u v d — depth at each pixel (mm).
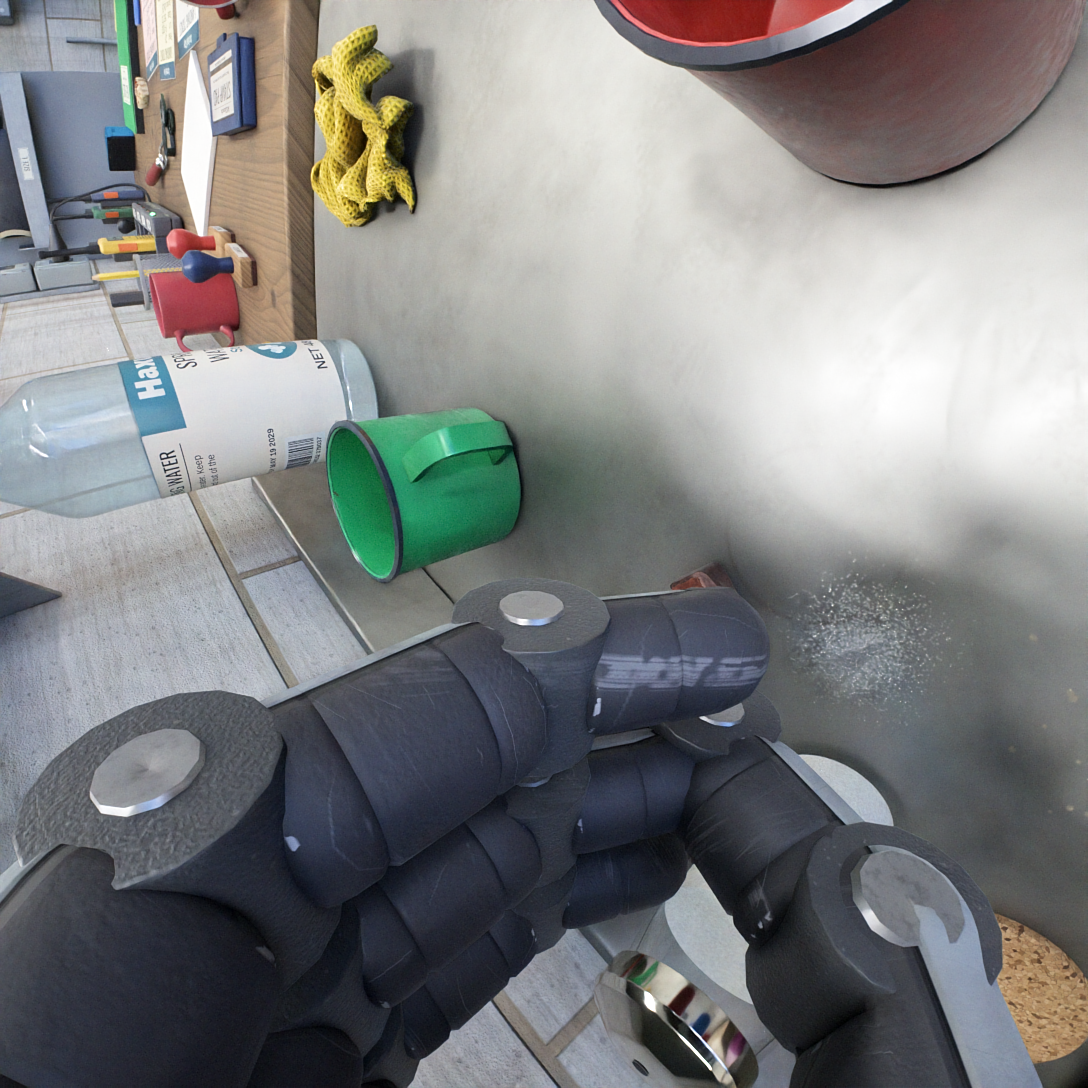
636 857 74
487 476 240
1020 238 82
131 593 329
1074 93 59
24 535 337
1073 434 92
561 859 60
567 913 70
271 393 288
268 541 402
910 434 122
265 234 388
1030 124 69
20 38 878
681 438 179
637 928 245
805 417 142
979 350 100
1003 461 106
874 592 147
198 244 443
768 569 174
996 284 91
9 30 837
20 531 339
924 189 92
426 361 280
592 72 134
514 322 216
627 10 61
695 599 51
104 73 683
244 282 436
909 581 138
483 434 202
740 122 113
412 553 232
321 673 327
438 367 274
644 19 66
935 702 144
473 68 164
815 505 152
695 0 76
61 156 748
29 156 673
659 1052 108
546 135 159
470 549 271
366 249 279
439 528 233
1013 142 73
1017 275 86
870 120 67
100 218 810
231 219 443
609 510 222
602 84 134
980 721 134
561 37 133
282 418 299
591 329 187
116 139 705
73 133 732
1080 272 76
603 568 240
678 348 164
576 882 71
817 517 153
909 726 154
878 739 164
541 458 241
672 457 186
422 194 222
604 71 131
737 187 124
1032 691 119
